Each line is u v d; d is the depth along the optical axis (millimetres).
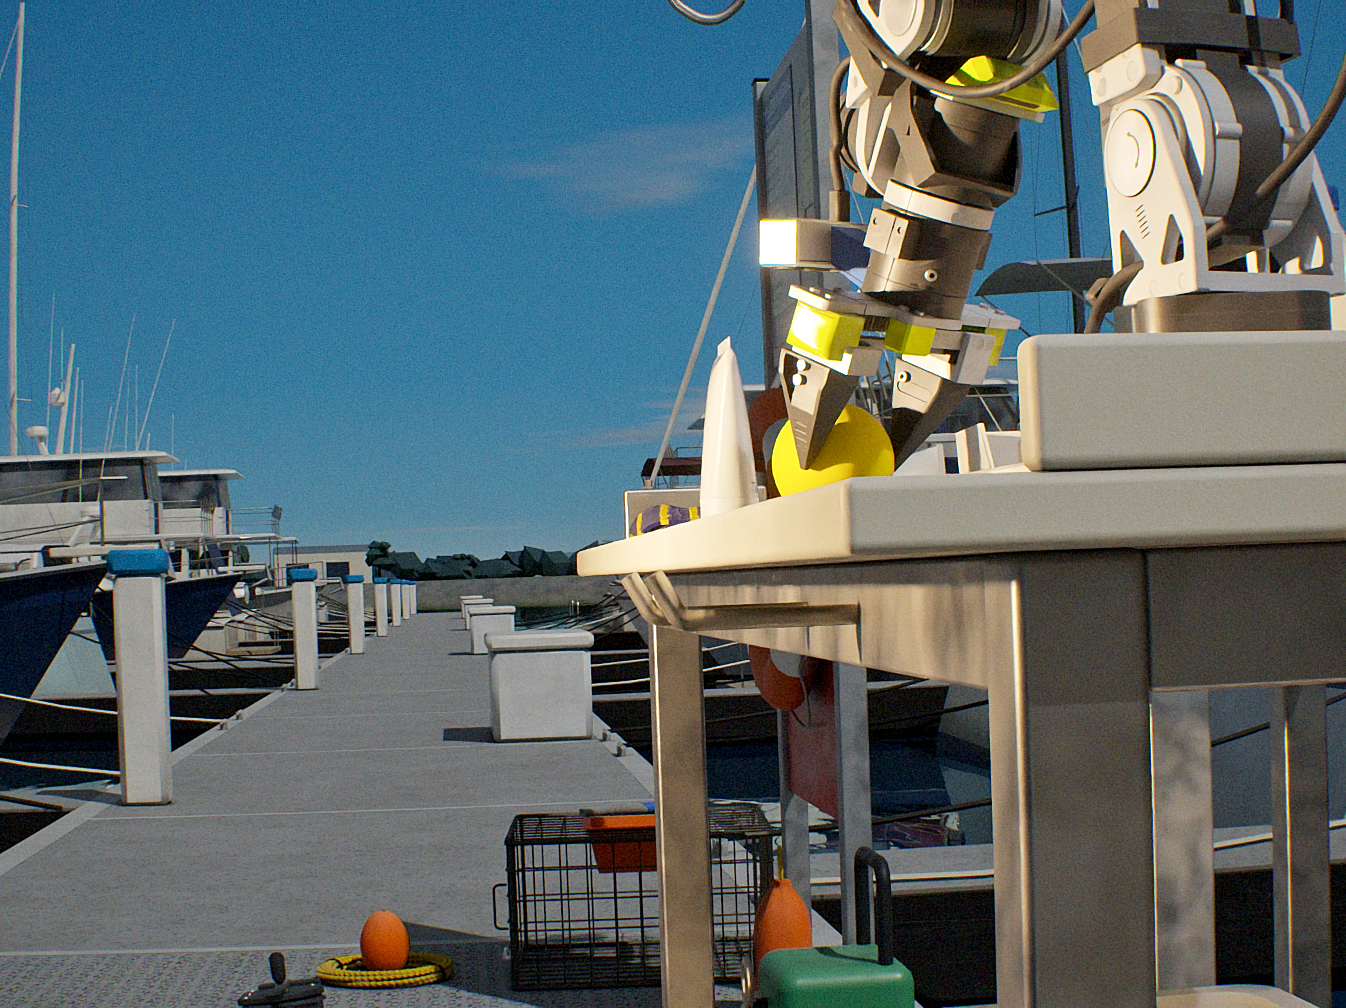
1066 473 585
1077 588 614
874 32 1168
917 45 1137
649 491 1768
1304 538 592
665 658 1746
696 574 1453
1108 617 615
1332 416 591
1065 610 614
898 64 1138
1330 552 626
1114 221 964
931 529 580
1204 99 923
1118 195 960
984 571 646
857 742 3911
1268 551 624
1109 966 611
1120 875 613
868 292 1185
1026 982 611
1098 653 614
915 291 1169
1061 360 584
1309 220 949
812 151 3981
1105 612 615
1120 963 612
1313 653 624
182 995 4808
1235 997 1725
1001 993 637
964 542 581
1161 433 586
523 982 4900
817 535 617
